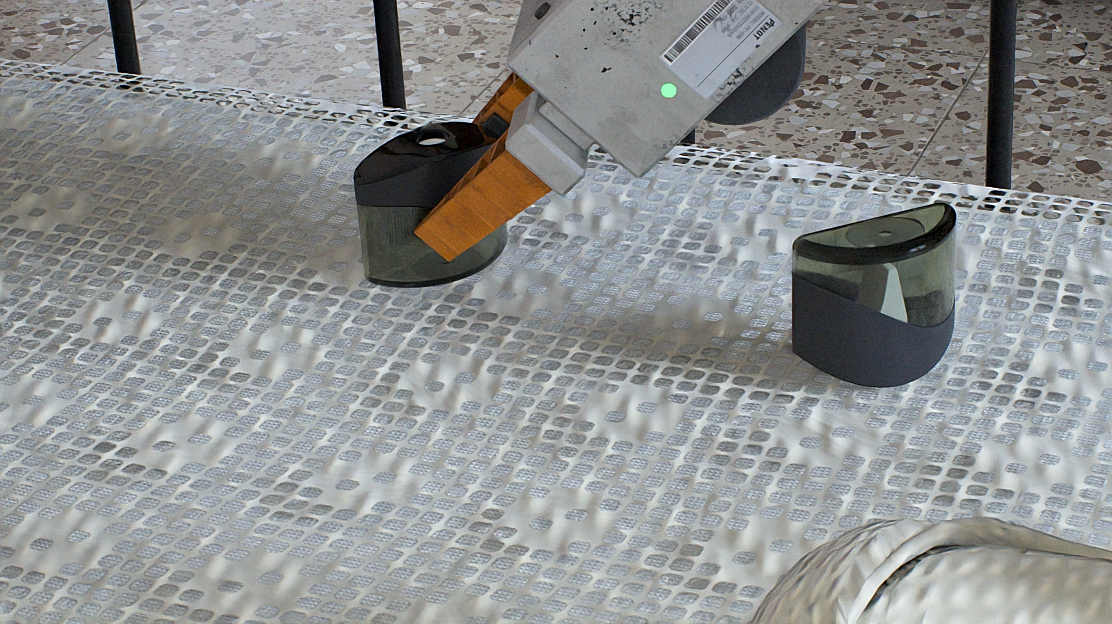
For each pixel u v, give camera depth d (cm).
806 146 220.9
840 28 241.5
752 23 81.8
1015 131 221.3
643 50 82.6
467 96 233.0
